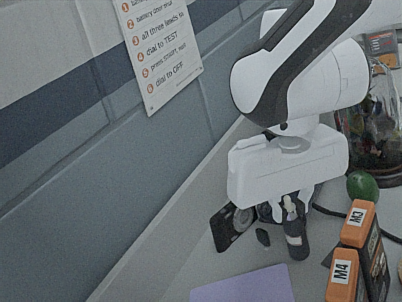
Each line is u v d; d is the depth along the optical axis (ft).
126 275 2.157
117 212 2.257
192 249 2.589
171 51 2.682
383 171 2.713
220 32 3.217
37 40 1.947
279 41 1.579
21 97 1.866
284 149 2.216
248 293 2.235
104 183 2.199
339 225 2.511
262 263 2.391
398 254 2.262
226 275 2.377
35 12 1.951
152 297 2.294
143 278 2.249
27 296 1.850
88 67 2.165
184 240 2.534
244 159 2.091
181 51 2.766
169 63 2.656
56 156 1.983
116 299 2.100
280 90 1.620
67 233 2.011
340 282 1.702
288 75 1.565
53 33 2.016
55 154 1.980
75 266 2.037
